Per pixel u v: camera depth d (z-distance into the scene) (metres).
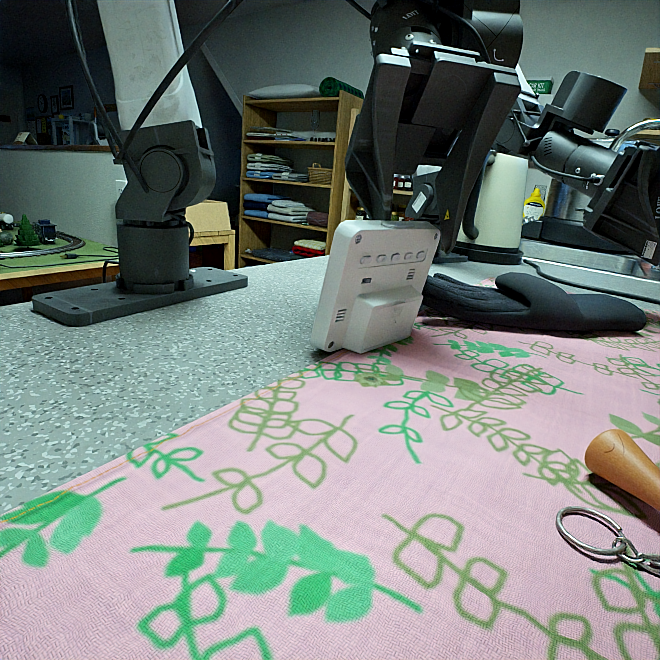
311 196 3.388
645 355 0.361
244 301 0.404
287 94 2.878
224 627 0.108
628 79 2.084
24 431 0.180
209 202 1.810
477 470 0.180
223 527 0.141
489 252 0.797
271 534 0.140
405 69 0.247
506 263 0.808
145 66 0.309
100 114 0.306
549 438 0.215
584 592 0.127
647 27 1.981
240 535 0.138
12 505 0.140
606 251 1.385
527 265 0.838
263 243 3.661
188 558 0.127
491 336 0.370
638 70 2.050
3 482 0.149
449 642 0.109
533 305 0.381
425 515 0.152
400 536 0.143
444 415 0.228
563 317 0.382
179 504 0.148
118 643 0.100
